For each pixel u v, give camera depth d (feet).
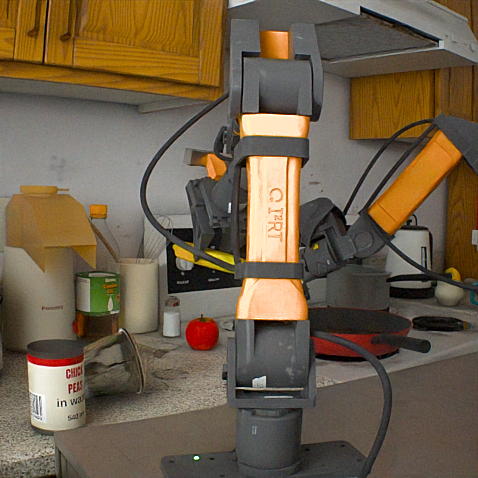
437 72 5.734
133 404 2.895
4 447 2.266
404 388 2.807
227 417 2.403
